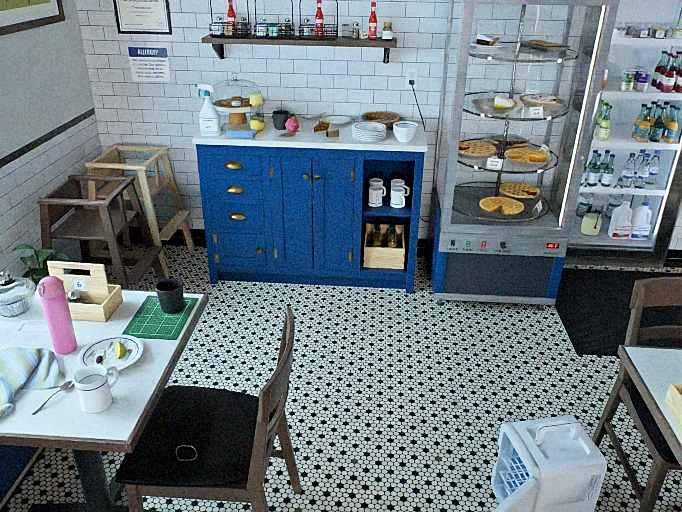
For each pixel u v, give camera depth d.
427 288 3.538
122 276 2.943
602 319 3.256
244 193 3.260
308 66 3.387
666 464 1.841
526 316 3.283
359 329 3.153
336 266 3.432
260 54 3.375
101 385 1.491
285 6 3.247
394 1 3.197
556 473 1.904
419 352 2.981
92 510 2.024
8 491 2.064
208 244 3.425
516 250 3.104
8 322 1.866
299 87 3.447
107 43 3.408
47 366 1.649
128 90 3.526
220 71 3.437
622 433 2.501
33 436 1.441
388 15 3.230
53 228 3.197
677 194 3.560
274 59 3.382
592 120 2.705
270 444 1.880
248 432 1.863
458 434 2.485
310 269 3.454
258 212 3.308
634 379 1.690
